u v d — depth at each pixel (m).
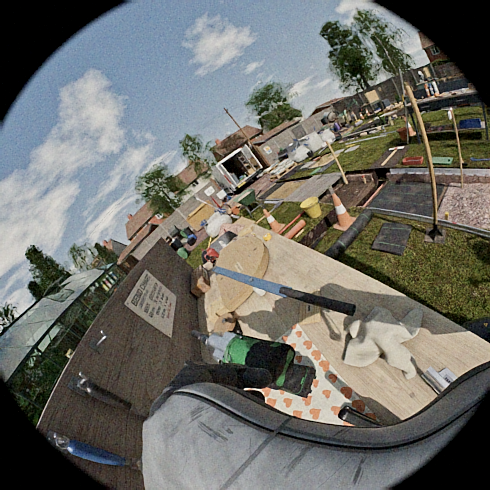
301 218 2.861
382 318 0.270
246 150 8.796
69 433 0.084
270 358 0.206
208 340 0.316
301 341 0.440
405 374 0.203
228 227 4.547
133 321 0.453
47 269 5.381
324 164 4.500
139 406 0.230
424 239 1.062
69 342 3.117
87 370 0.210
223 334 0.317
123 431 0.166
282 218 3.387
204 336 0.361
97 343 0.274
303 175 4.906
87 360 0.227
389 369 0.239
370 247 1.481
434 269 0.857
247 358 0.226
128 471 0.098
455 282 0.671
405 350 0.215
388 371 0.237
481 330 0.297
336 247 1.632
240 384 0.098
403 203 1.749
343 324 0.399
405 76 4.713
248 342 0.256
